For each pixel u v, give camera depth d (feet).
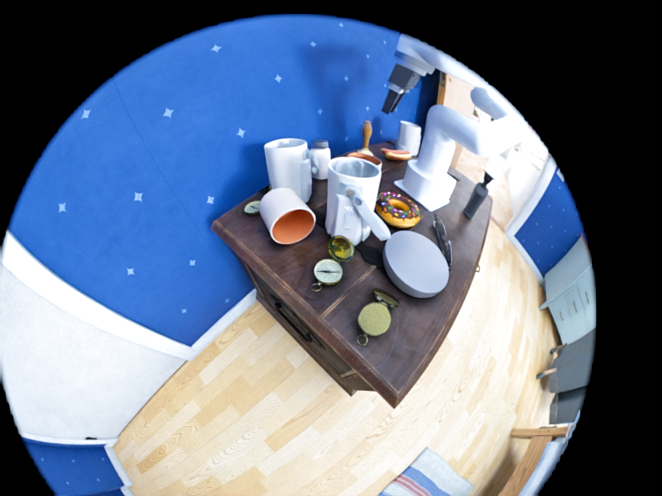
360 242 1.083
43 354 0.550
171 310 1.809
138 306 1.424
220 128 0.839
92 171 0.402
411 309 0.919
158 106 0.398
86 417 1.307
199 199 1.223
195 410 2.390
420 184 1.069
